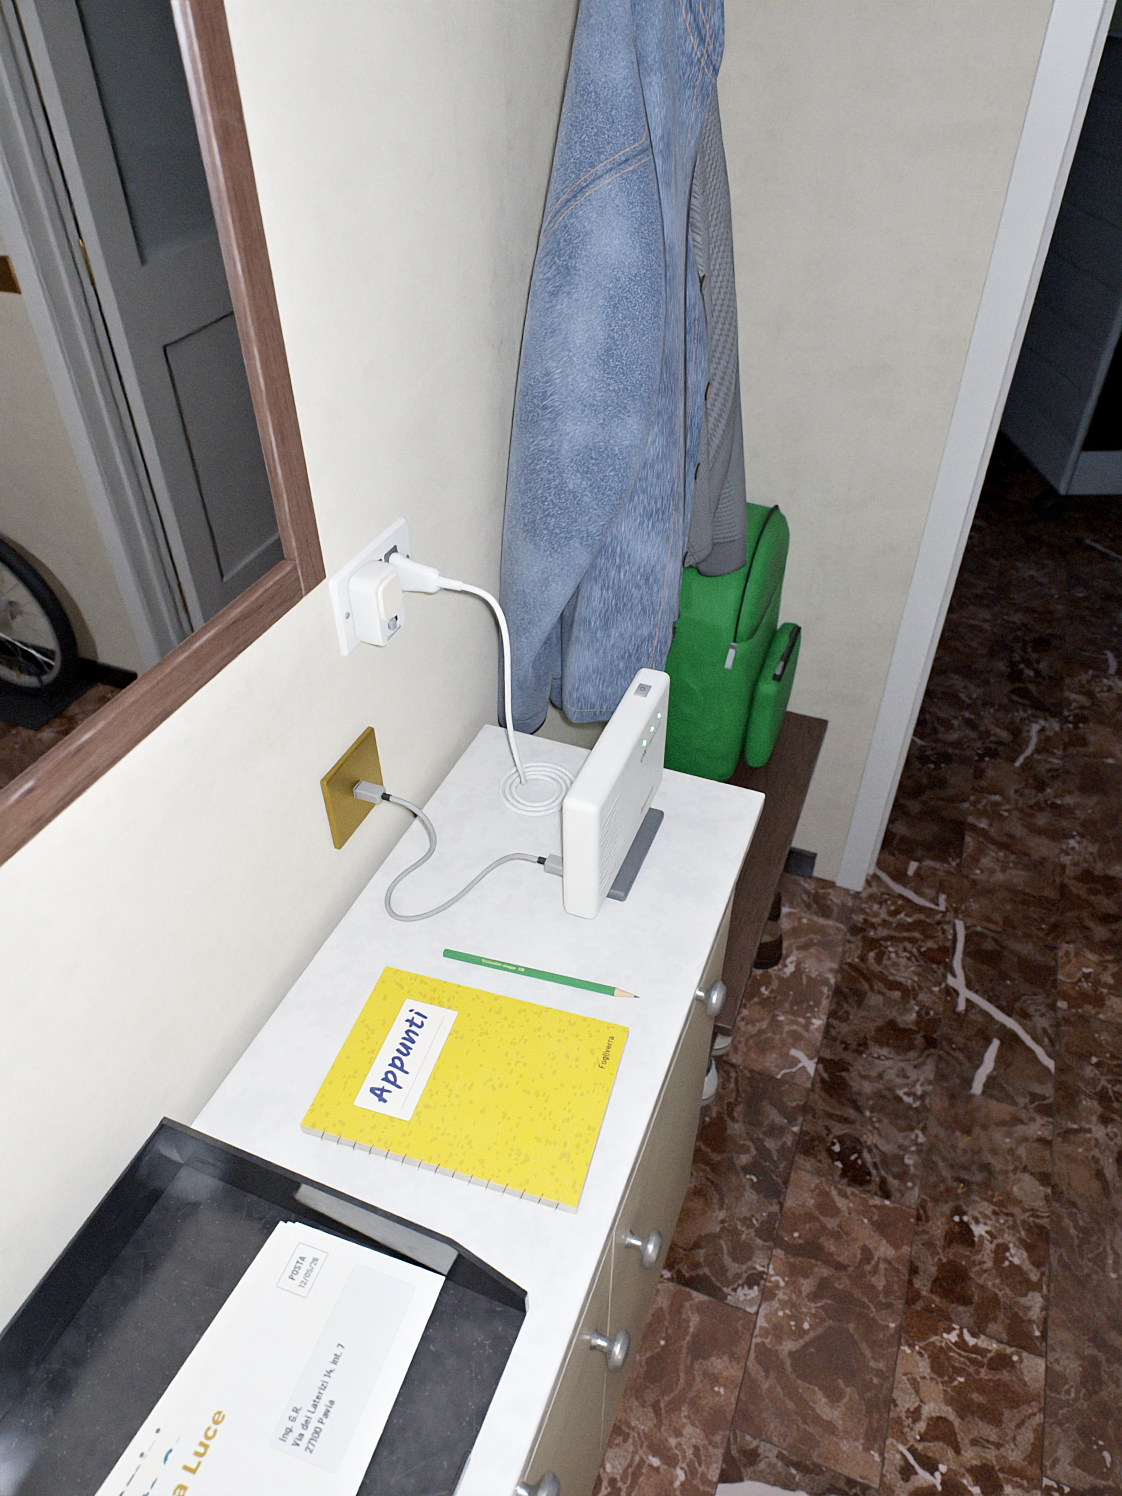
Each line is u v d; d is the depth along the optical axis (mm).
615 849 866
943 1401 1373
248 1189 686
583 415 851
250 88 564
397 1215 622
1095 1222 1560
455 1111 728
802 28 1250
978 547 3227
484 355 918
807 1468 1315
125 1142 689
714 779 1657
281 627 719
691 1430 1350
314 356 680
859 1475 1308
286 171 609
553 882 916
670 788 1013
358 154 671
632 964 843
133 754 605
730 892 908
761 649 1580
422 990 811
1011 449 3816
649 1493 1295
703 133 965
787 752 1748
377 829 943
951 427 1463
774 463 1612
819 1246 1537
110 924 622
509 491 950
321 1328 617
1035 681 2663
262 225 565
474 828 971
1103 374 2981
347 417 734
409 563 826
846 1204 1587
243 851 741
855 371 1478
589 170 756
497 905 895
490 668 1113
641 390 830
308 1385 593
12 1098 577
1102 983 1910
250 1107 744
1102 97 2902
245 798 728
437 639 968
